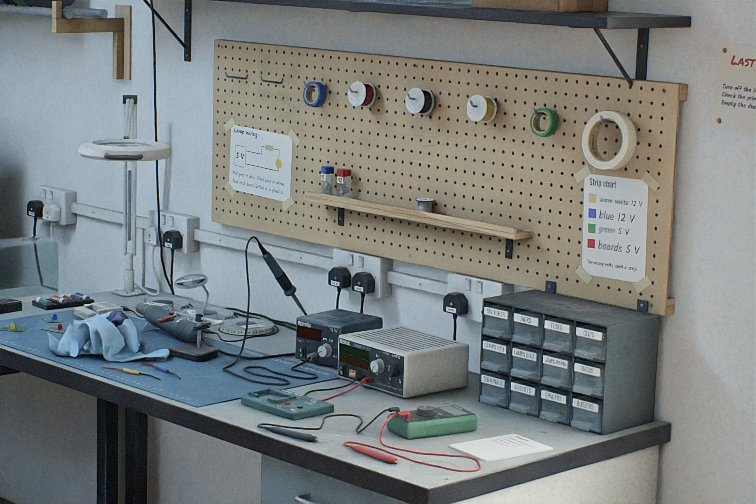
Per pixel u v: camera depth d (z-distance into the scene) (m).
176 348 3.693
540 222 3.460
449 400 3.418
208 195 4.228
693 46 3.201
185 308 4.160
